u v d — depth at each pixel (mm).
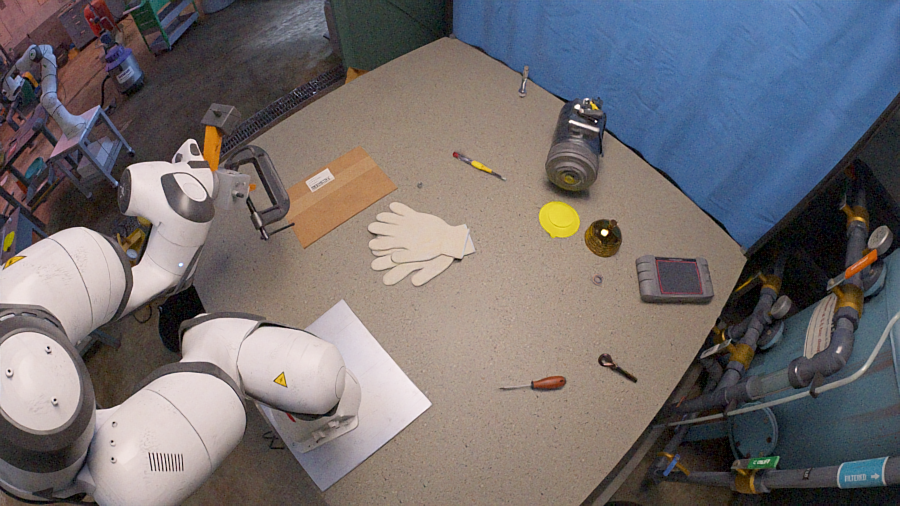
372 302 852
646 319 848
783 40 521
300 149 1073
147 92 2486
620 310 859
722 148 839
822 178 622
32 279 159
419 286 875
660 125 978
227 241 914
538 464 690
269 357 396
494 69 1282
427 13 2084
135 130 2224
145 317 1510
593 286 888
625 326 840
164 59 2771
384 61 2138
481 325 836
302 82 2379
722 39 650
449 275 891
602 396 761
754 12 543
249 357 394
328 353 428
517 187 1020
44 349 122
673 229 976
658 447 1337
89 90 2691
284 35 2756
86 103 2551
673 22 724
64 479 119
